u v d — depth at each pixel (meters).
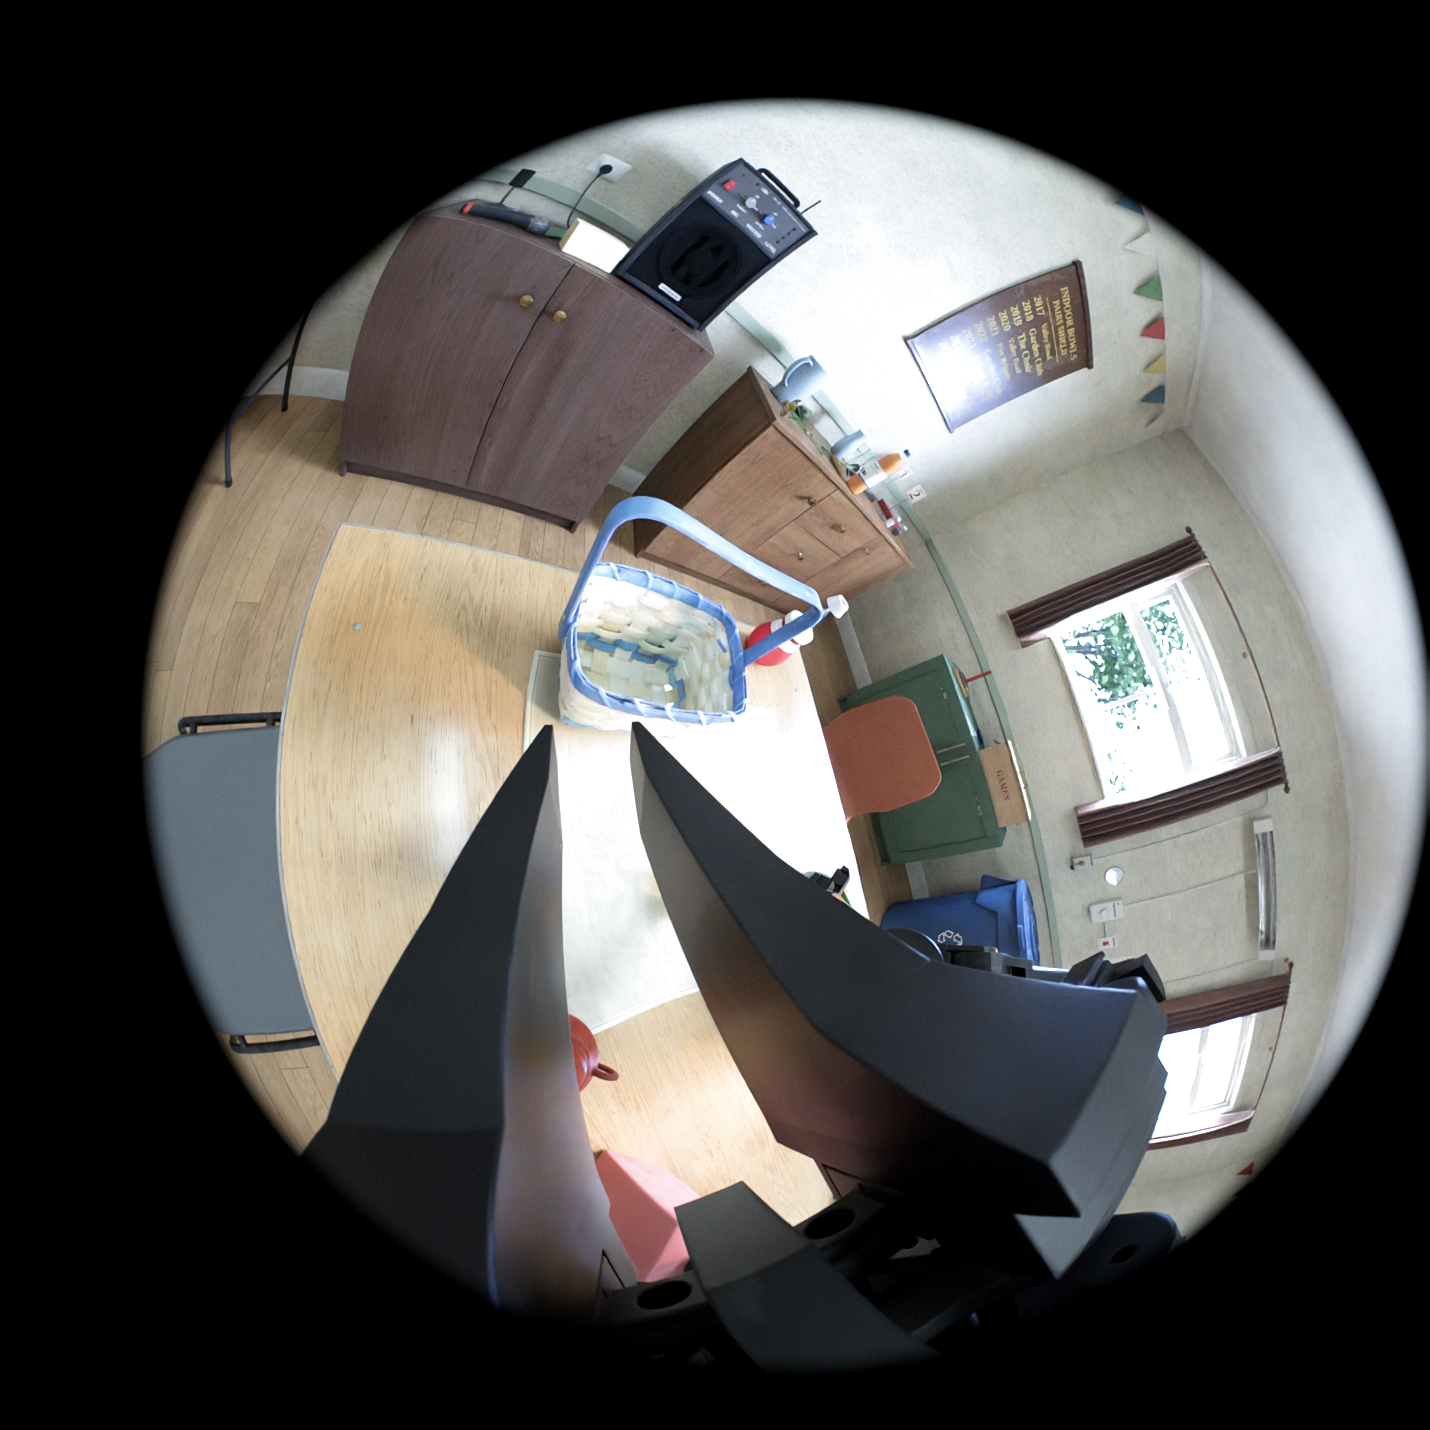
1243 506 0.980
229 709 0.248
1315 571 0.615
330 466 0.430
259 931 0.129
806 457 1.088
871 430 1.423
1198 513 1.213
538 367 0.539
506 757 0.274
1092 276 0.462
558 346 0.508
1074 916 1.774
